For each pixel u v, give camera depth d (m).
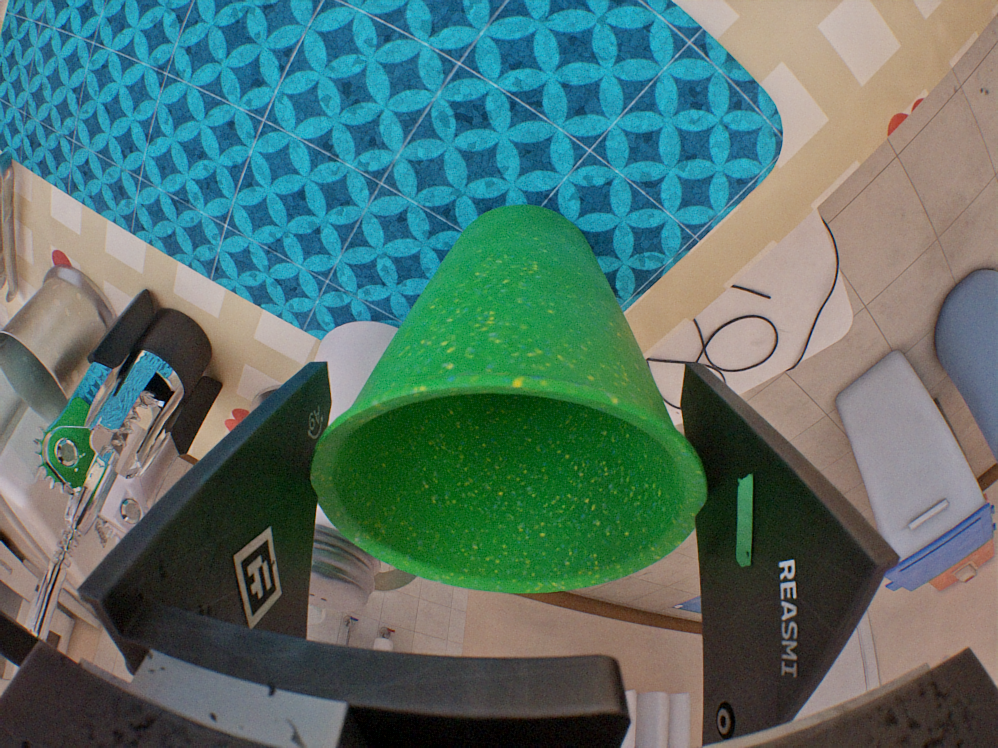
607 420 0.142
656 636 2.418
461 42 0.123
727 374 0.590
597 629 2.231
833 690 1.762
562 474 0.144
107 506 0.149
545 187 0.156
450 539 0.132
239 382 0.238
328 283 0.188
